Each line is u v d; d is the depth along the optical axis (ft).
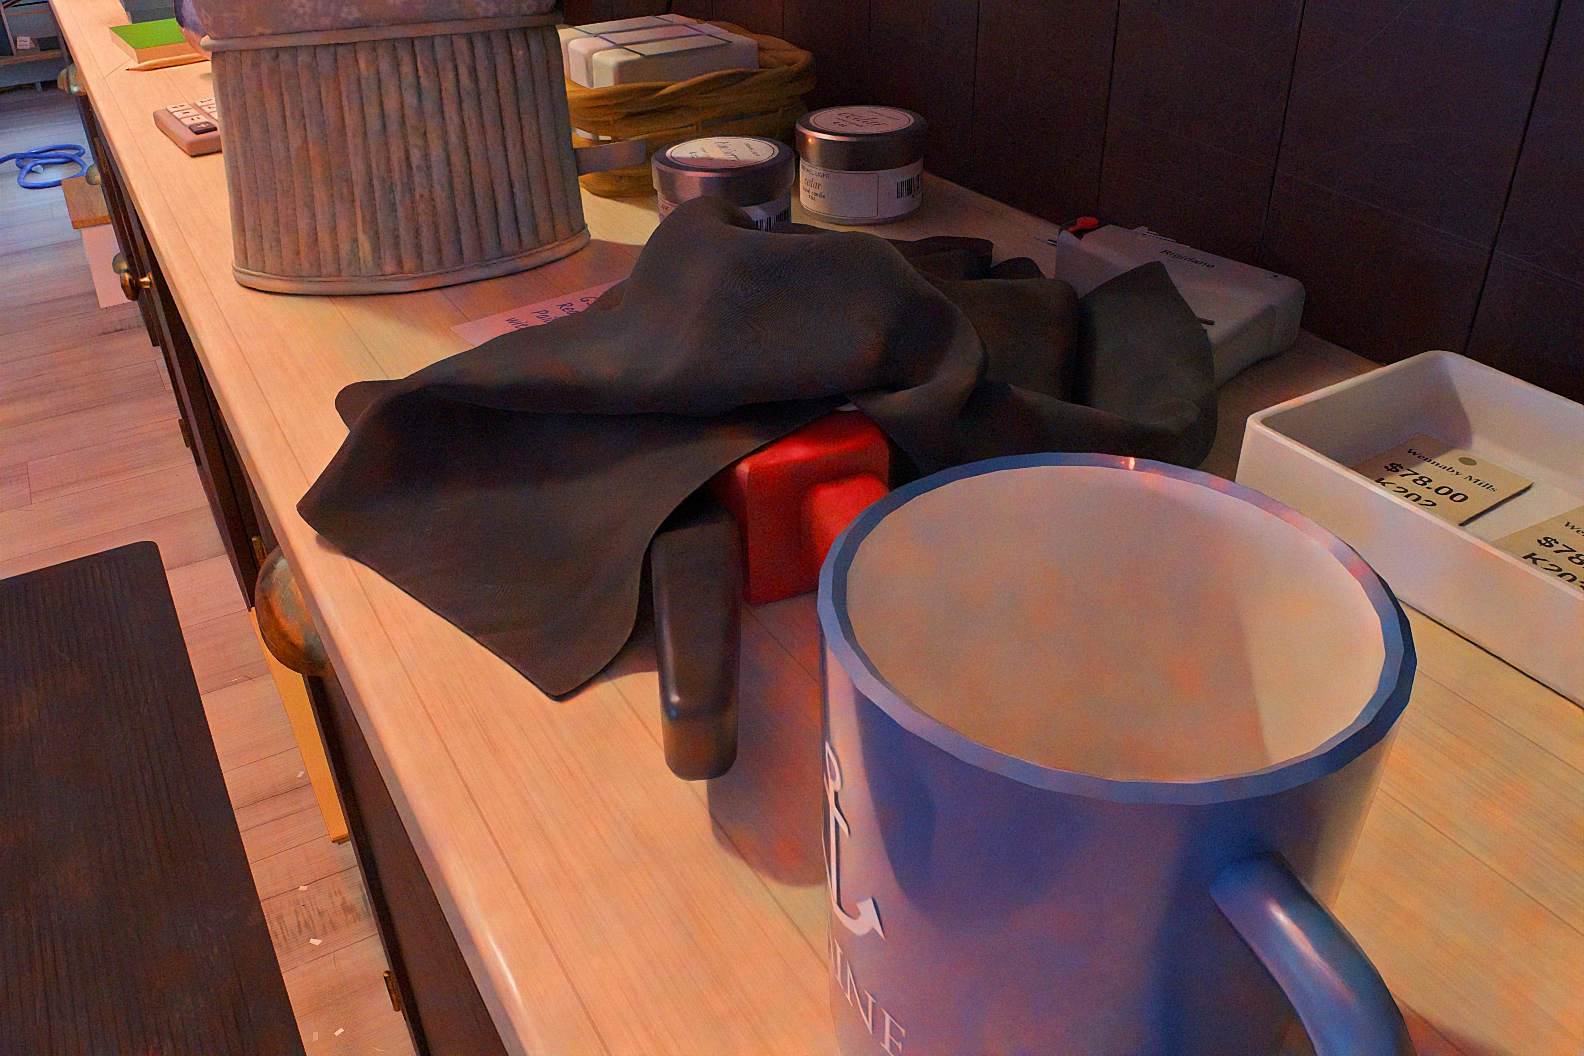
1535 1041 0.745
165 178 2.357
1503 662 1.055
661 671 0.902
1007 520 0.726
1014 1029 0.581
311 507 1.235
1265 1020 0.602
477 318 1.732
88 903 4.587
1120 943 0.533
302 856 4.800
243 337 1.695
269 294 1.829
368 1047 4.079
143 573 6.463
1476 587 1.050
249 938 4.453
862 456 1.102
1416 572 1.100
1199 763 0.765
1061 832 0.504
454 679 1.064
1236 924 0.497
